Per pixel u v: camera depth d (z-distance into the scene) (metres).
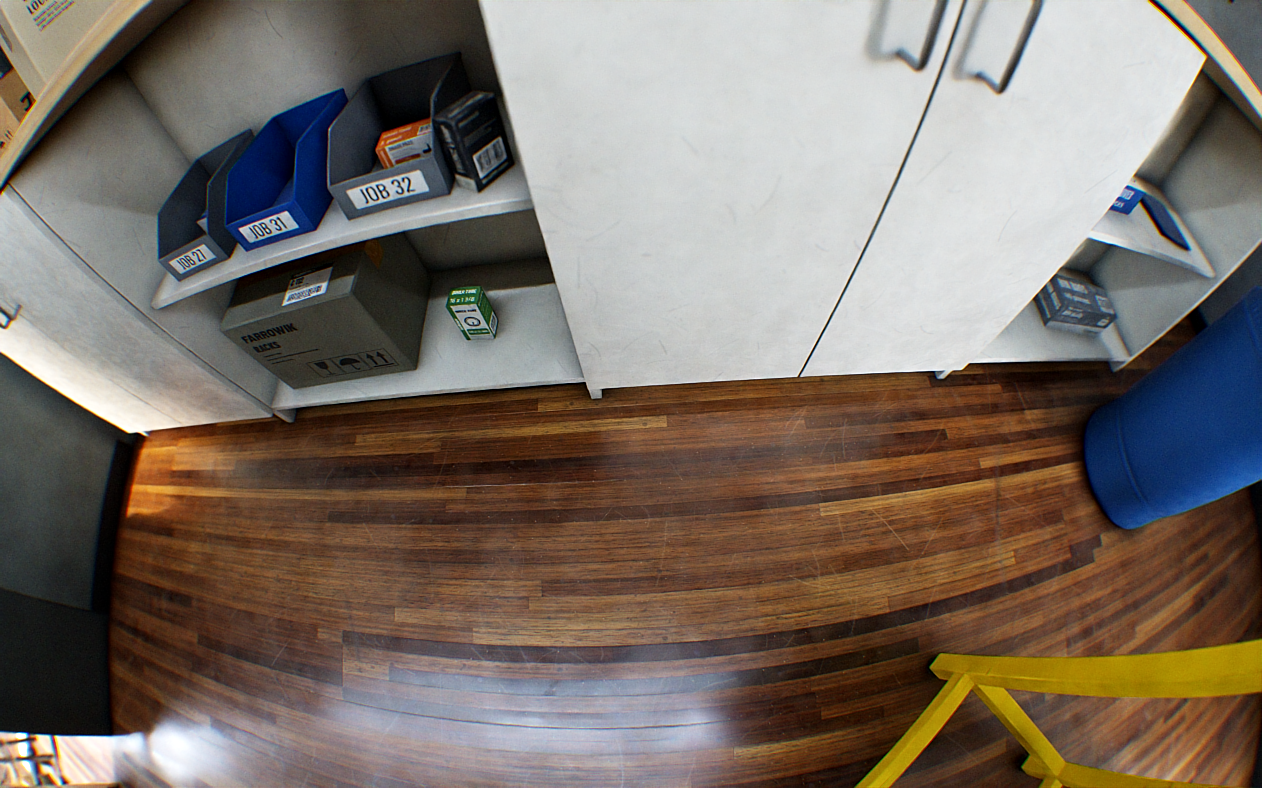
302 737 0.636
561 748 0.646
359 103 0.471
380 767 0.622
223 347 0.700
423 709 0.676
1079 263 0.881
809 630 0.706
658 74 0.310
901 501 0.785
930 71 0.274
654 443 0.865
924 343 0.713
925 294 0.584
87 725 0.458
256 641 0.719
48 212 0.239
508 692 0.691
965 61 0.254
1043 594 0.667
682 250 0.516
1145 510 0.585
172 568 0.784
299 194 0.446
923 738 0.493
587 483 0.841
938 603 0.697
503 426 0.897
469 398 0.928
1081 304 0.739
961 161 0.361
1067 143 0.296
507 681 0.699
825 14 0.246
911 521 0.767
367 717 0.665
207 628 0.724
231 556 0.800
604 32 0.272
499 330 0.886
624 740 0.649
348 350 0.766
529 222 0.862
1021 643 0.634
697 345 0.711
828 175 0.406
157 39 0.281
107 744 0.520
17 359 0.426
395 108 0.538
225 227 0.447
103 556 0.745
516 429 0.893
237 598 0.759
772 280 0.568
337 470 0.878
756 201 0.445
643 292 0.586
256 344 0.695
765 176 0.413
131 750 0.536
